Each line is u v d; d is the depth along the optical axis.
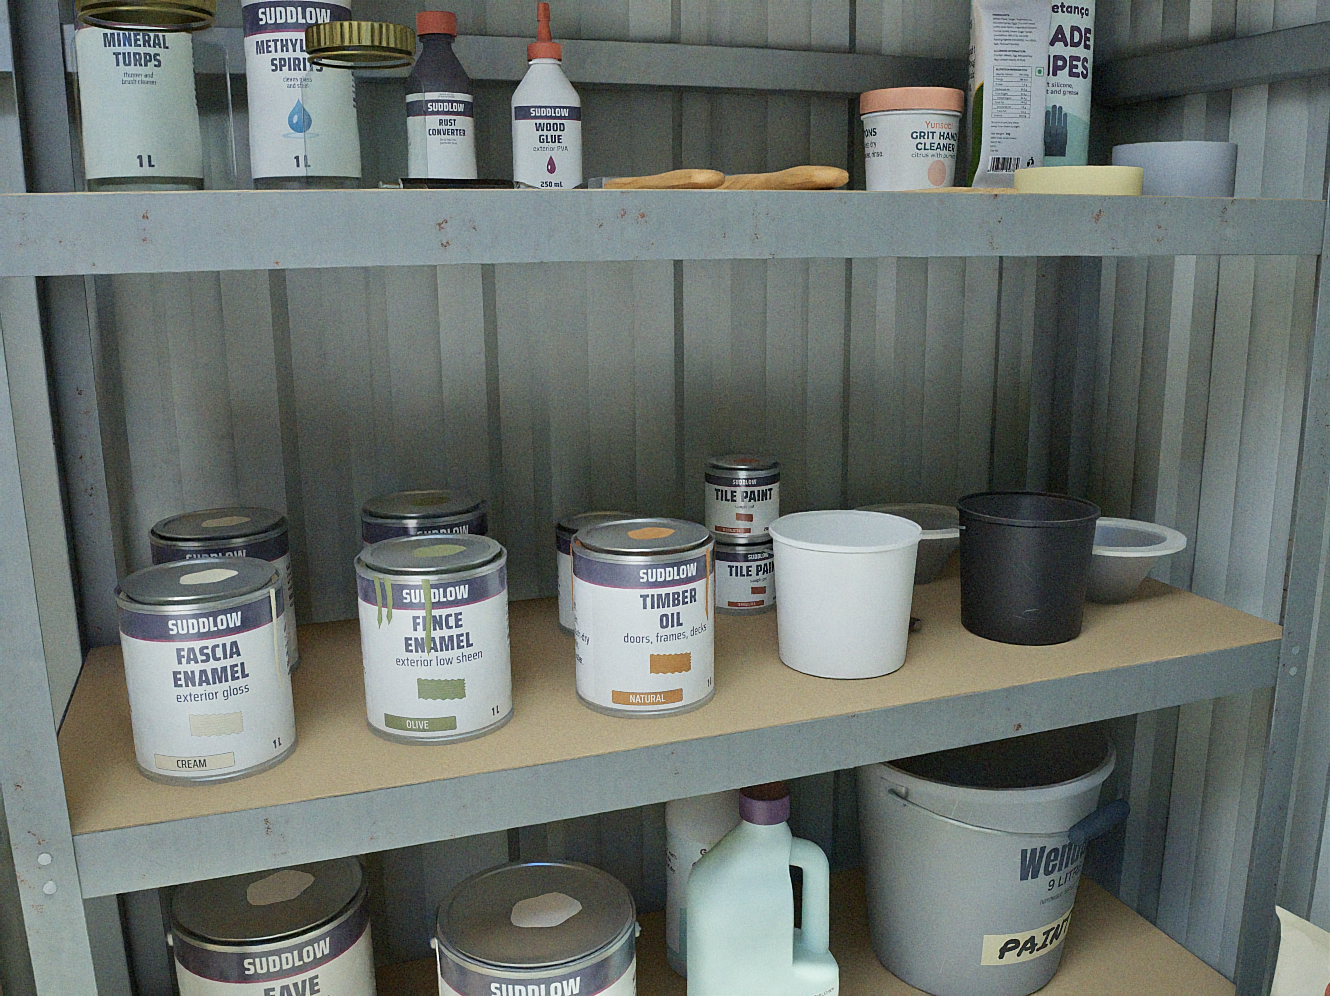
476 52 1.044
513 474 1.195
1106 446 1.350
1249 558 1.160
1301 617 1.010
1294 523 1.025
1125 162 0.982
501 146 1.123
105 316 1.028
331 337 1.101
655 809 1.316
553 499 1.200
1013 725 0.923
